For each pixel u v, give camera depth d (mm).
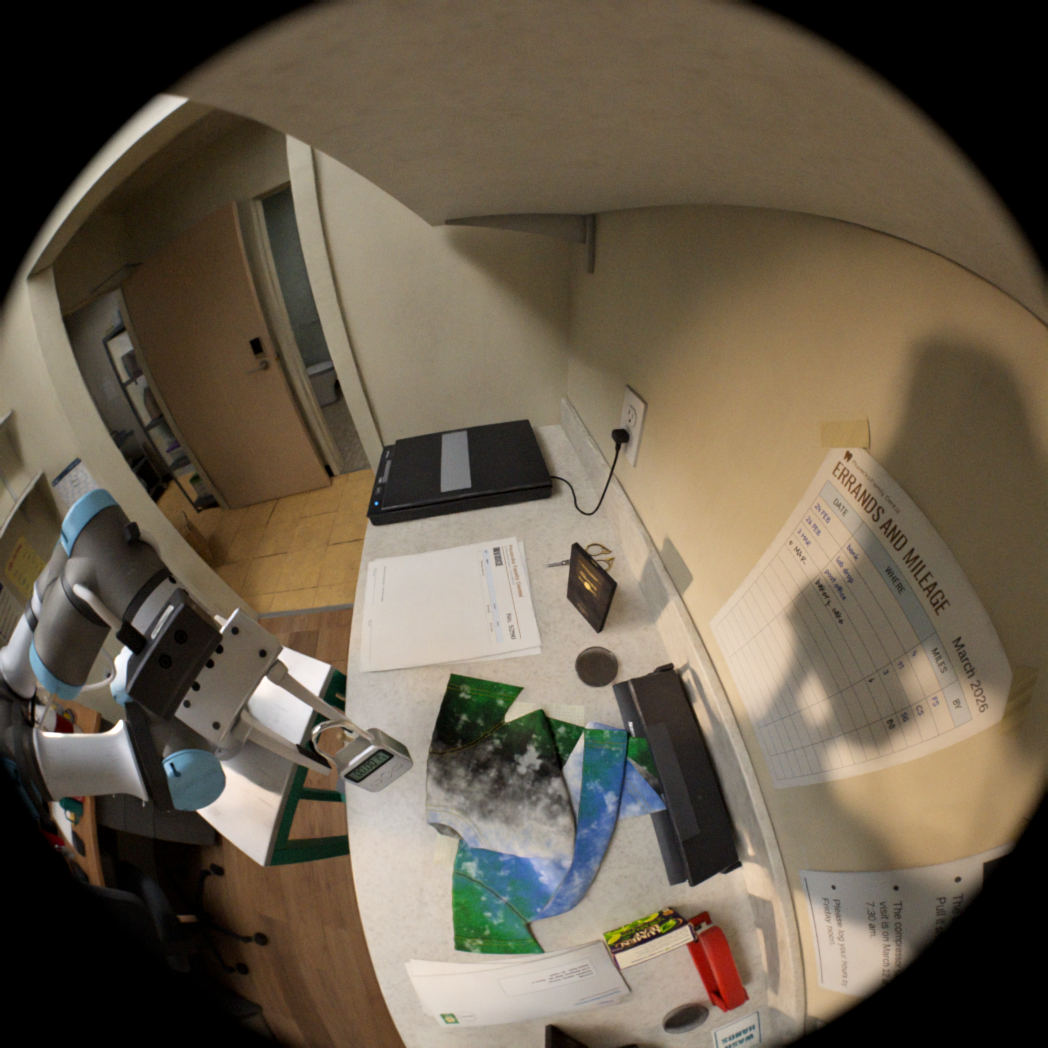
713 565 351
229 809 249
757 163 65
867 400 135
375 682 435
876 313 105
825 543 192
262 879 582
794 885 153
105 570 104
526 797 322
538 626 497
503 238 526
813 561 206
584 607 484
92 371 1235
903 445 117
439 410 798
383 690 428
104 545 105
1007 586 50
